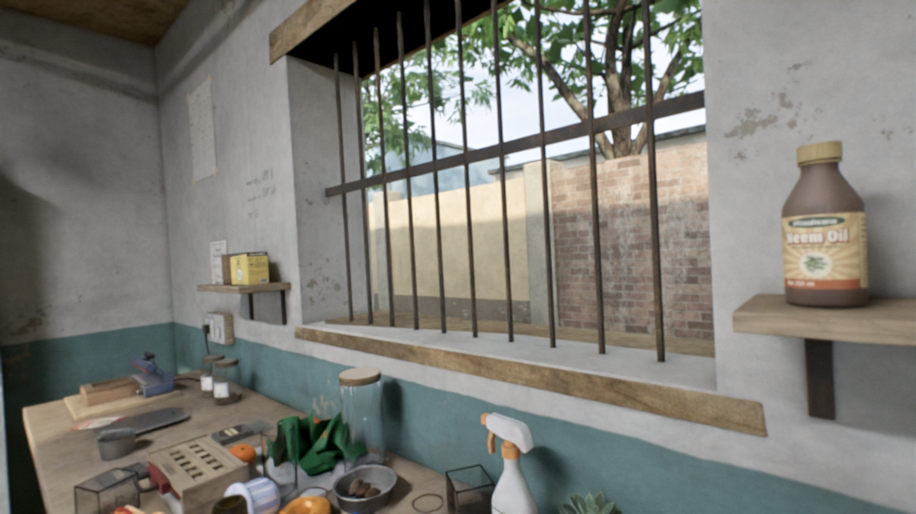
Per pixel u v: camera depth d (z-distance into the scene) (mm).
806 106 525
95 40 2217
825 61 512
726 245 588
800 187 449
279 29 1417
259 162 1575
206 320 1902
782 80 539
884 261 487
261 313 1628
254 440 1232
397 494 915
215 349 1989
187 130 2103
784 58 537
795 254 447
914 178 469
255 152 1593
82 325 2145
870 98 488
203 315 2080
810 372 529
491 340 1014
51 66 2092
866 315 387
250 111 1604
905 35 468
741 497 592
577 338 986
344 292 1539
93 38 2212
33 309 2021
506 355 865
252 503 781
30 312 2013
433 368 997
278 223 1496
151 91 2387
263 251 1590
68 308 2109
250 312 1680
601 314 833
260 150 1564
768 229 556
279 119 1452
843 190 425
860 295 421
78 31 2170
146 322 2338
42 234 2050
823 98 515
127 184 2294
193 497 824
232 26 1674
